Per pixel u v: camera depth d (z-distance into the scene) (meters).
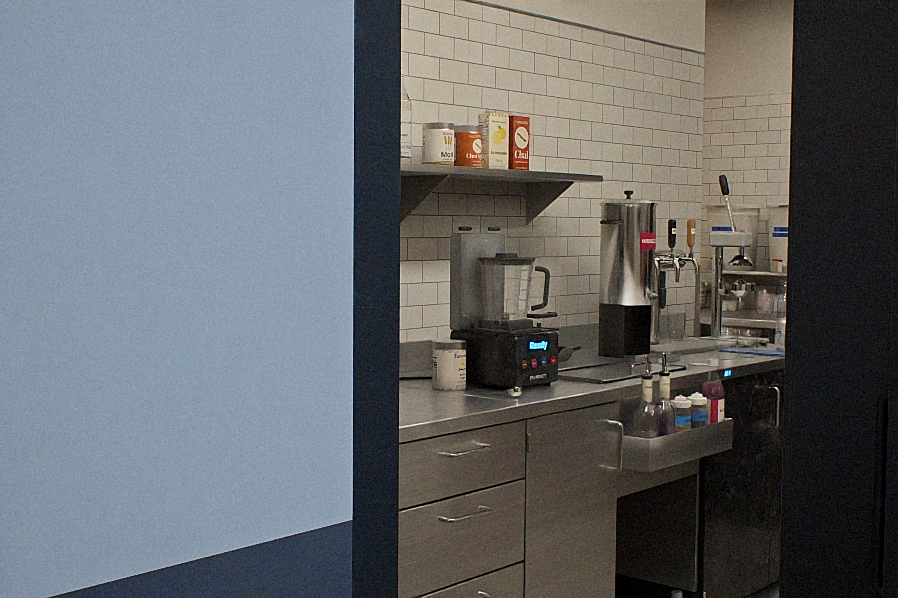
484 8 4.108
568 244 4.548
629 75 4.816
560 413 3.354
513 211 4.281
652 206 4.240
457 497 3.029
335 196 0.777
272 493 0.748
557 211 4.484
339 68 0.774
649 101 4.939
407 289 3.877
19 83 0.607
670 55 5.048
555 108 4.445
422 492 2.927
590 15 4.590
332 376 0.782
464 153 3.821
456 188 4.039
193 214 0.692
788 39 6.791
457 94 4.021
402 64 3.812
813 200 1.616
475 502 3.085
